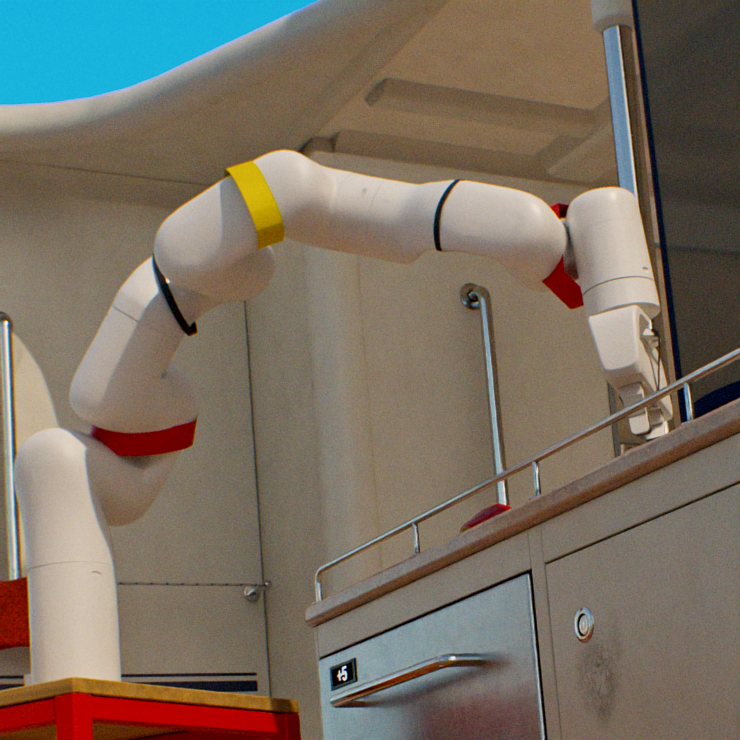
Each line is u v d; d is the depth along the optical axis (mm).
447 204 1952
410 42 3416
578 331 3981
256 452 3989
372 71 3486
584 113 3762
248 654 3885
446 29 3380
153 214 3970
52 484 2102
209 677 3833
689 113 2626
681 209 2639
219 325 4011
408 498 3697
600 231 1953
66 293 3859
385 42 3385
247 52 3433
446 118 3742
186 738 2232
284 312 3875
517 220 1926
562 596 1831
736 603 1591
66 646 2073
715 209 2580
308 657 3738
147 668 3774
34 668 2087
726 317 2555
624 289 1938
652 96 2716
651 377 1922
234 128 3701
